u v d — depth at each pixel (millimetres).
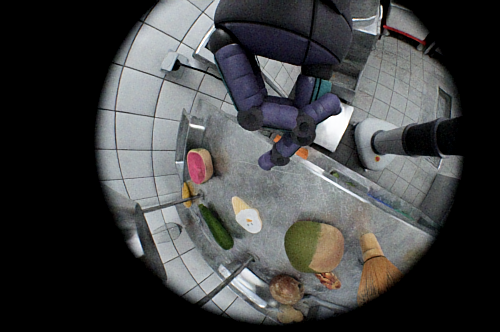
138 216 51
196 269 158
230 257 235
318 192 136
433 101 363
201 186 296
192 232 294
